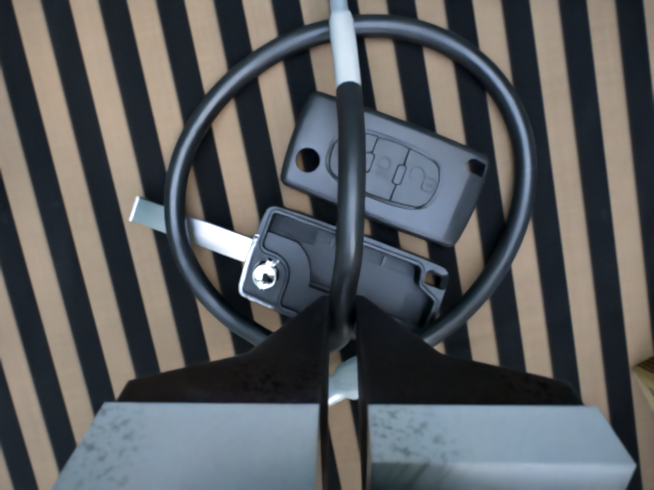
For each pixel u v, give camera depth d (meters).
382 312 0.119
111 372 0.172
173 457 0.066
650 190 0.165
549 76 0.160
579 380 0.173
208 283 0.160
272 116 0.161
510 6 0.157
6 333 0.170
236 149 0.162
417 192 0.157
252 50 0.158
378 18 0.150
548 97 0.160
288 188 0.164
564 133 0.162
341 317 0.124
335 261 0.117
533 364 0.172
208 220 0.165
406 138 0.155
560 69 0.159
